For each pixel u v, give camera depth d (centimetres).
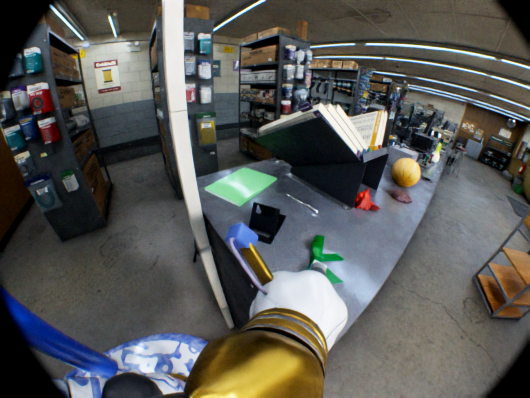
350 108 463.1
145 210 200.6
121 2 127.2
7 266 84.7
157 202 217.0
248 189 64.8
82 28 147.7
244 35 343.8
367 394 68.0
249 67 308.0
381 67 510.3
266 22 261.8
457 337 86.1
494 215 232.7
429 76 429.5
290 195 63.2
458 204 260.1
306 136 50.6
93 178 167.0
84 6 104.5
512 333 71.8
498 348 67.3
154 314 102.4
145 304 107.0
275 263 40.0
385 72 554.0
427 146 152.3
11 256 95.3
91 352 21.2
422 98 801.6
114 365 25.6
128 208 200.0
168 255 149.8
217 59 363.0
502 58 131.1
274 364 5.0
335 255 42.5
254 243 16.4
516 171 428.4
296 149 60.8
